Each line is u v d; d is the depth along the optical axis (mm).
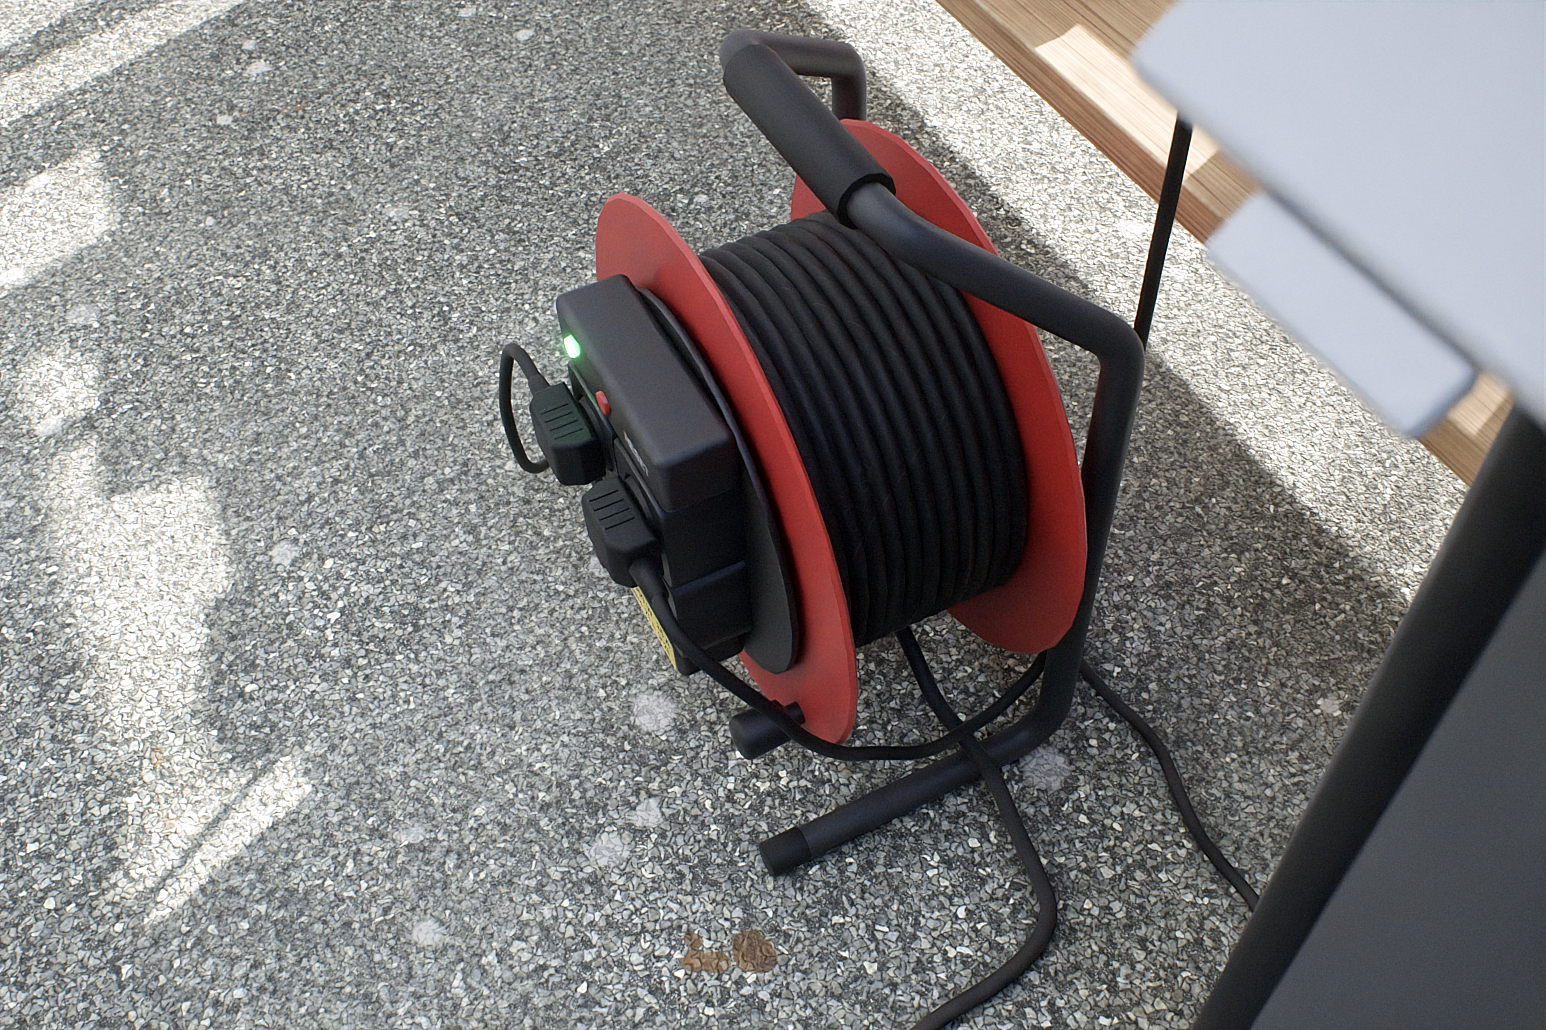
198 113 1209
